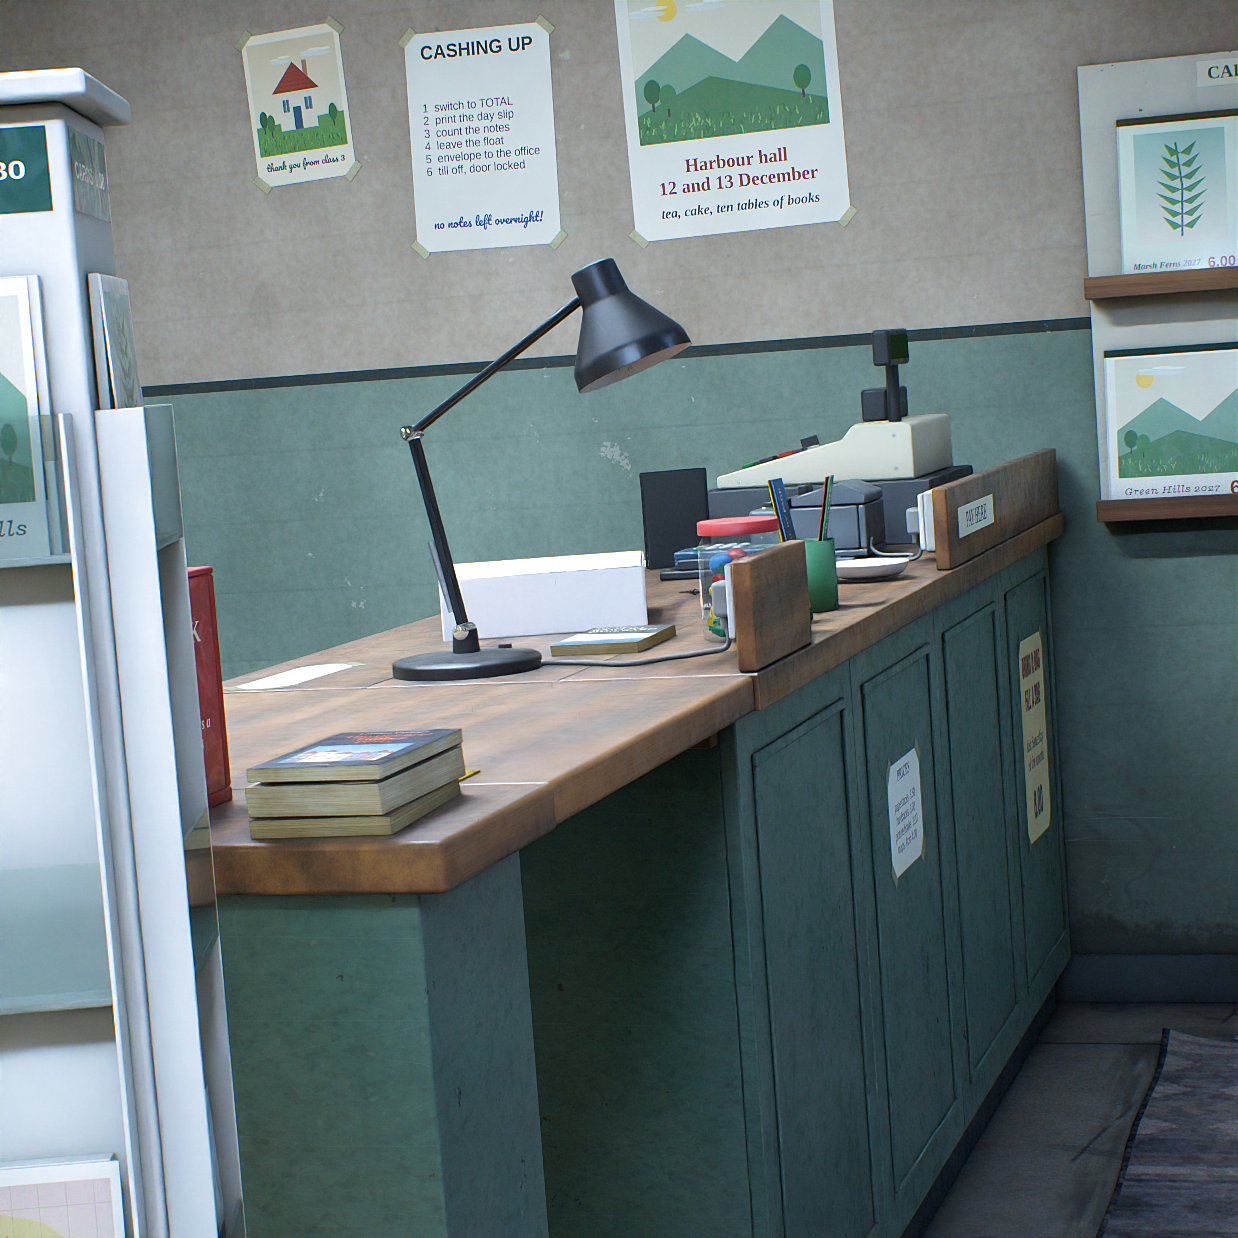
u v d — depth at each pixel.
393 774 2.048
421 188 5.261
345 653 3.360
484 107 5.204
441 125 5.234
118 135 5.445
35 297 1.430
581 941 2.940
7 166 1.432
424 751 2.105
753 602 2.851
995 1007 4.250
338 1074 2.043
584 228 5.172
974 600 4.219
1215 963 4.954
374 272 5.312
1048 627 4.890
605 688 2.821
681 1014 2.914
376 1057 2.032
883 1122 3.458
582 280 2.948
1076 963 5.032
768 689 2.879
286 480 5.420
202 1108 1.494
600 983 2.938
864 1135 3.354
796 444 5.094
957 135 4.937
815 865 3.170
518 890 2.208
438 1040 2.030
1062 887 4.936
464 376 5.280
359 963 2.027
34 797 1.464
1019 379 4.953
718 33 5.048
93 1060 1.479
